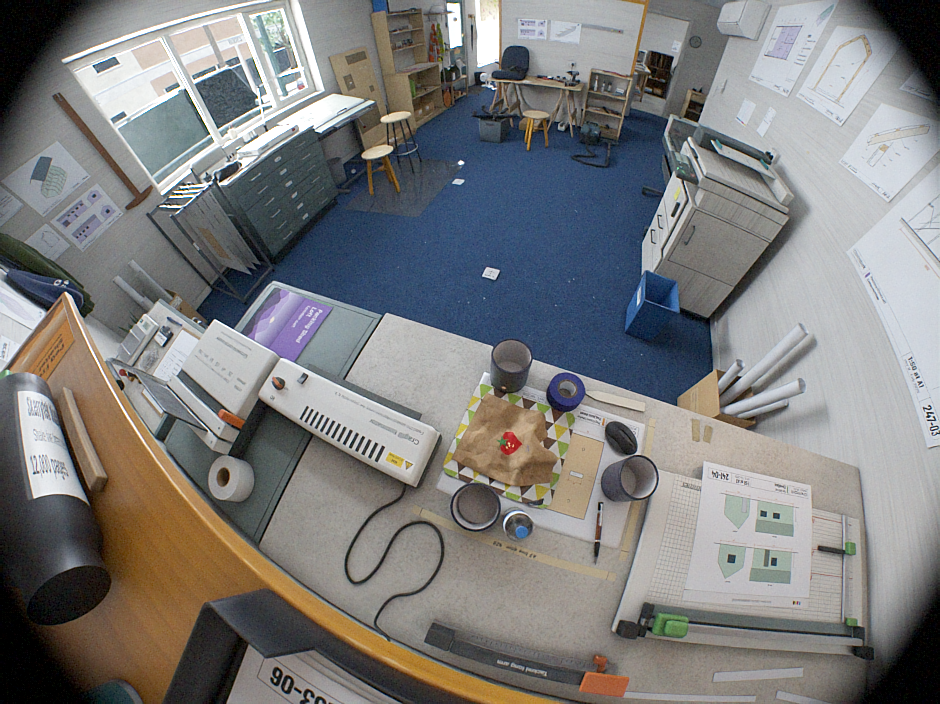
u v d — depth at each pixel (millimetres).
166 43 991
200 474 590
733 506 489
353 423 577
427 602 467
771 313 1145
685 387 1594
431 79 3734
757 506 476
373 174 3057
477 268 2142
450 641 394
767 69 1078
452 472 604
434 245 2298
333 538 533
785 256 1065
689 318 1855
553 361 1735
